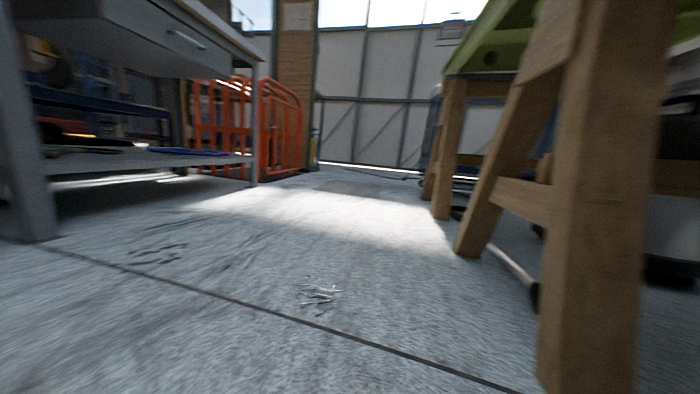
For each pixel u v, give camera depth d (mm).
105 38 755
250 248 607
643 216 282
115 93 3173
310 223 838
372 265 573
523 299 495
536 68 408
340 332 359
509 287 535
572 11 348
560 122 342
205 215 828
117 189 1074
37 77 1053
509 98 504
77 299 391
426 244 739
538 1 746
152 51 821
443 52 2983
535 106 470
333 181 1899
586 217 294
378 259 608
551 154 414
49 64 1366
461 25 1937
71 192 970
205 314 374
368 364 312
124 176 1367
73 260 498
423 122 3198
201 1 3691
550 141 2757
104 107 1224
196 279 461
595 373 280
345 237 736
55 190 980
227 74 1056
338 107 3434
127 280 445
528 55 441
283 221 834
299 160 2119
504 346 366
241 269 507
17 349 305
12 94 495
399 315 408
